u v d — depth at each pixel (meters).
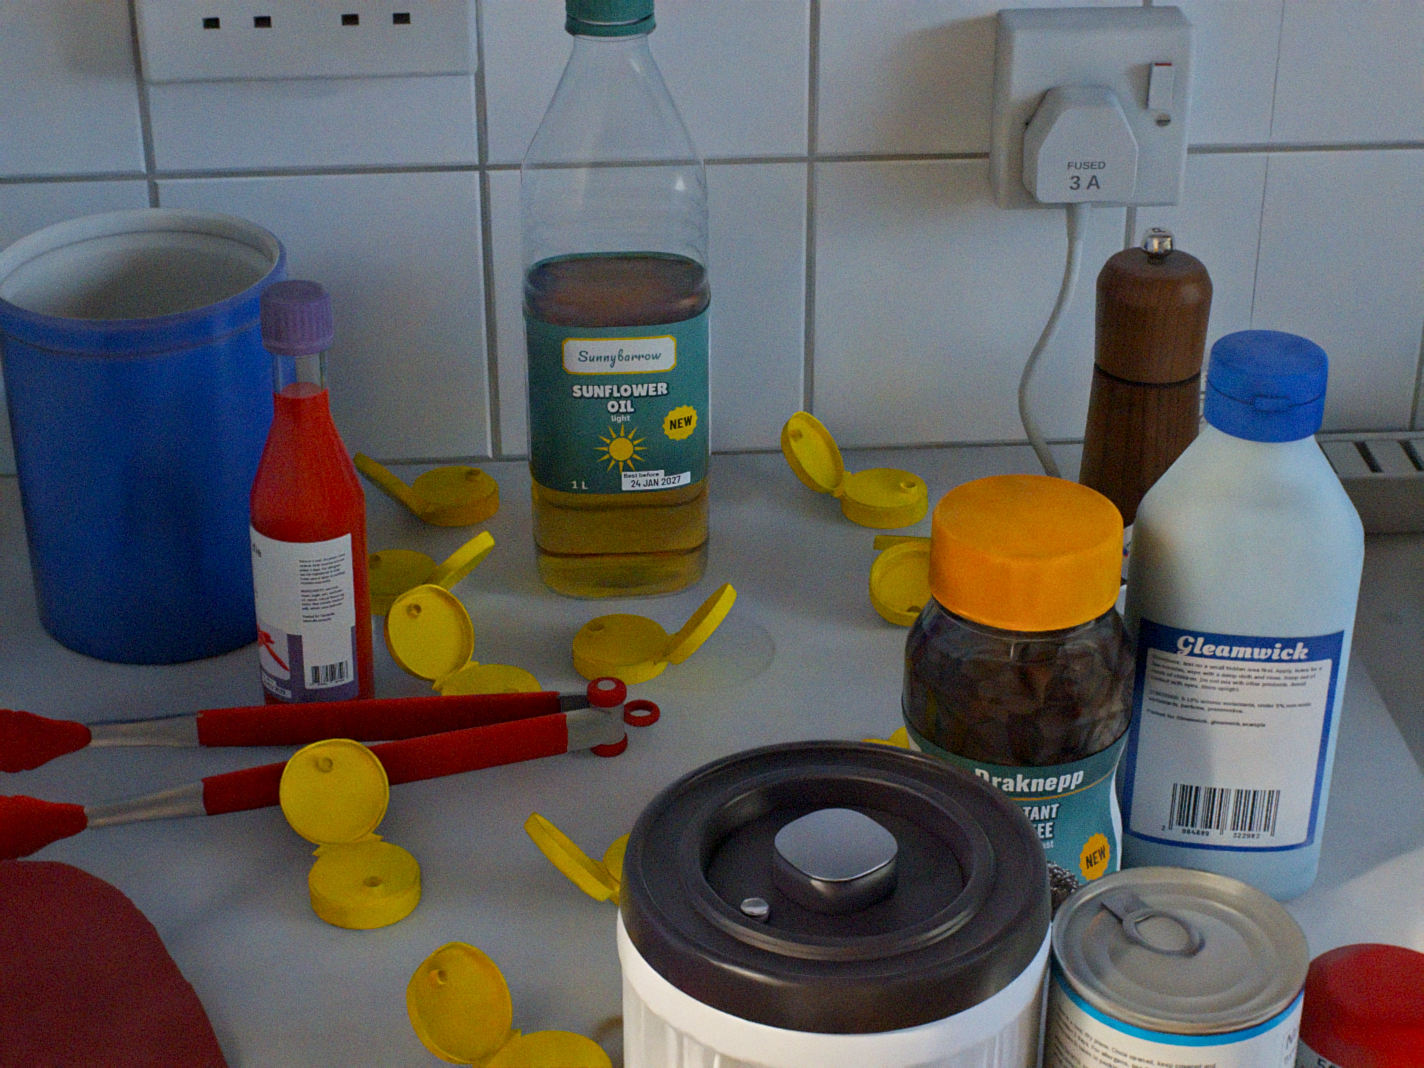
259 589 1.040
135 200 1.197
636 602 1.155
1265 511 0.882
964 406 1.276
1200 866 0.949
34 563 1.115
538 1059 0.867
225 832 1.002
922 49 1.187
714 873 0.771
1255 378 0.858
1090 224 1.234
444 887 0.971
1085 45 1.155
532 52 1.176
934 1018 0.721
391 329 1.237
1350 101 1.212
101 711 1.077
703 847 0.773
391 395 1.254
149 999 0.889
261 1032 0.898
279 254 1.086
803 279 1.238
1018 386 1.273
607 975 0.925
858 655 1.115
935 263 1.239
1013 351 1.263
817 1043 0.719
